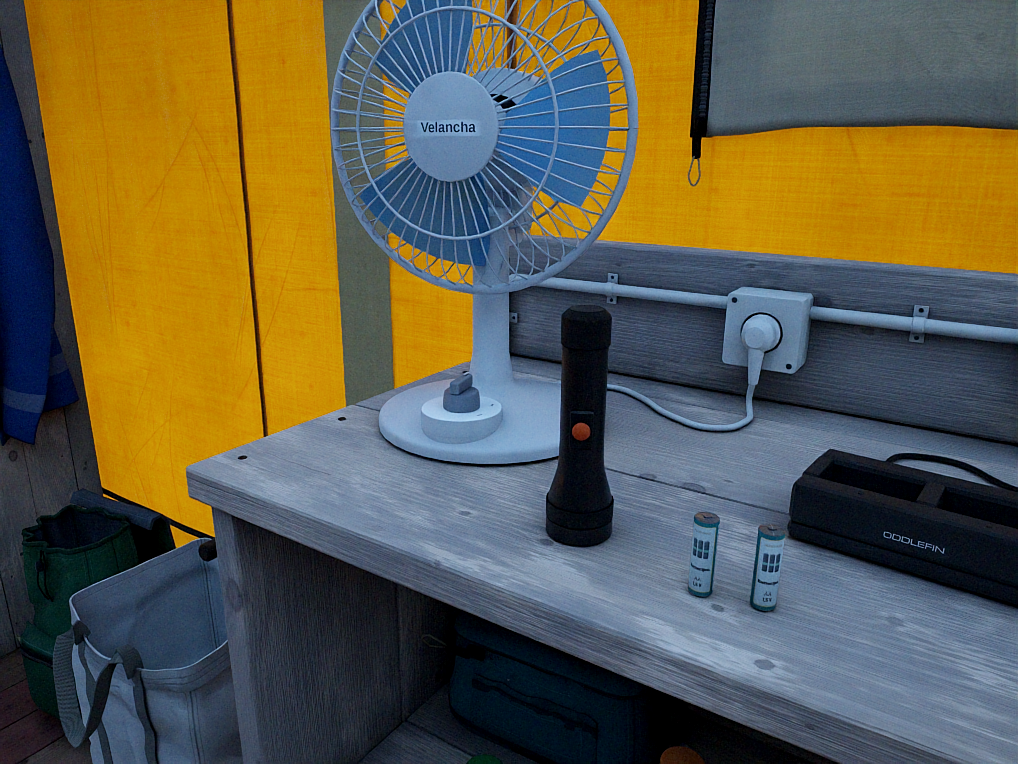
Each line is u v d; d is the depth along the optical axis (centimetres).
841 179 78.2
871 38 72.7
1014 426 65.8
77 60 149.5
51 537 149.1
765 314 71.4
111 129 149.5
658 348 83.1
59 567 136.3
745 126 81.5
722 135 83.0
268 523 56.1
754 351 70.5
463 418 61.5
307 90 117.1
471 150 55.8
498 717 79.7
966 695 35.5
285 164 123.6
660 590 44.1
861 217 78.0
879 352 70.5
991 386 66.0
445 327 113.2
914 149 73.9
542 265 88.8
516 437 62.3
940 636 39.9
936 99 71.1
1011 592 42.0
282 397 138.4
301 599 69.3
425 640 82.5
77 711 110.4
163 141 140.4
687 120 85.6
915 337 68.1
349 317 123.7
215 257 140.5
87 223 161.0
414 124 57.0
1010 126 68.5
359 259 119.2
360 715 79.5
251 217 131.8
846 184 78.1
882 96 73.6
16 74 151.4
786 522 52.3
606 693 72.6
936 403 68.9
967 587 43.4
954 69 69.8
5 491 163.1
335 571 72.5
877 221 77.3
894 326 68.0
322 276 125.3
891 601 43.0
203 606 144.8
